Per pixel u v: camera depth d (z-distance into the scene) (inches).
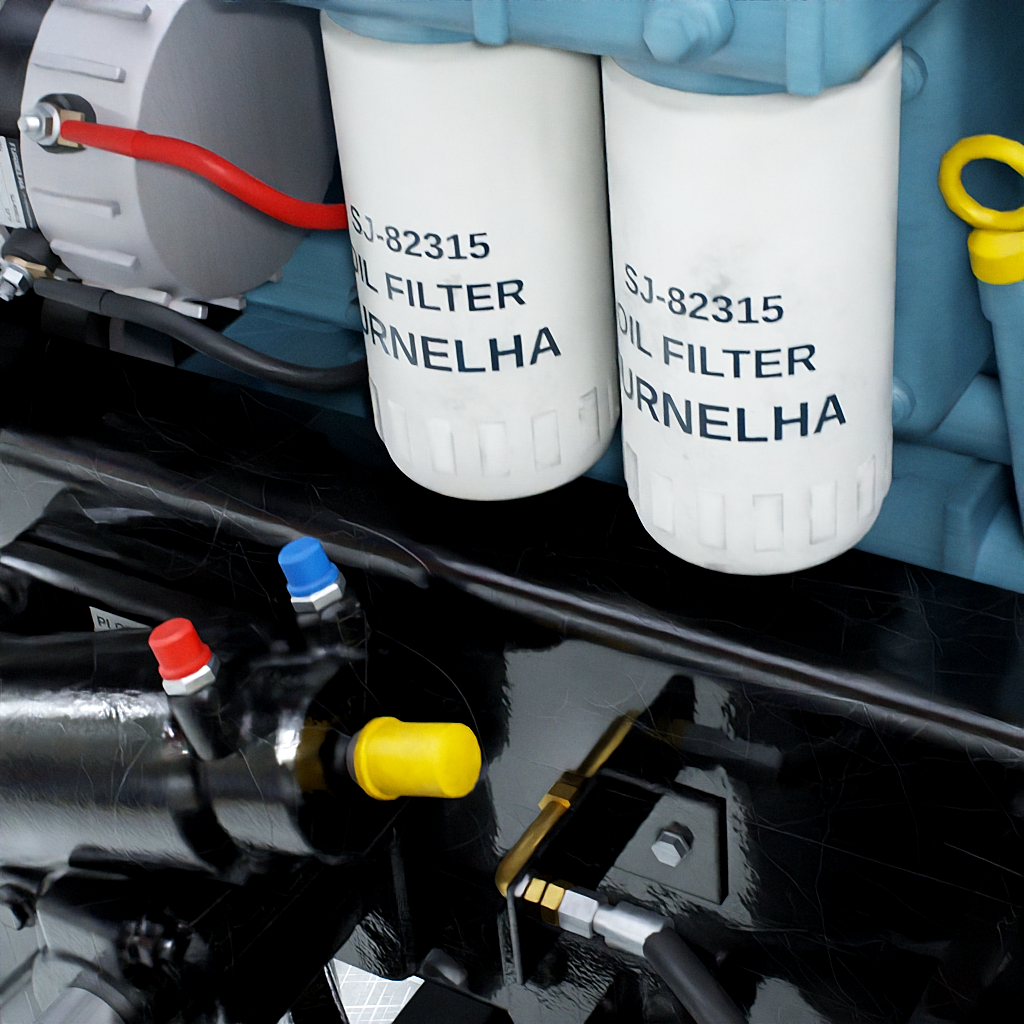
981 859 34.11
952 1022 32.74
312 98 39.87
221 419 41.61
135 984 38.65
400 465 36.38
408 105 31.55
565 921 36.30
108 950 38.13
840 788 34.89
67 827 37.71
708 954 39.07
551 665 36.94
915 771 33.80
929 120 32.96
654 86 29.42
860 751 34.19
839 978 37.52
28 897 47.69
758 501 32.46
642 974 39.59
